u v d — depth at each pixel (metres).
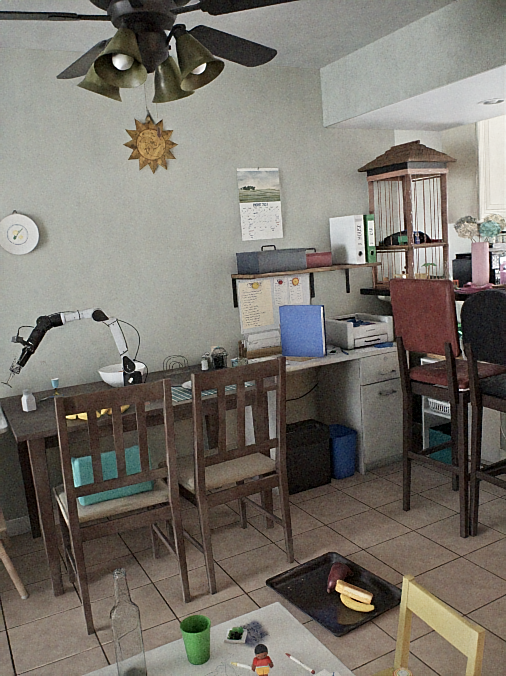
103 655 2.134
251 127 3.529
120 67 1.604
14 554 2.929
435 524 2.920
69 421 2.494
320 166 3.781
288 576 2.522
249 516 3.170
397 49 3.095
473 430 2.684
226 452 2.453
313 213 3.794
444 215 3.725
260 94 3.533
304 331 3.443
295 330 3.469
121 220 3.231
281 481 2.614
